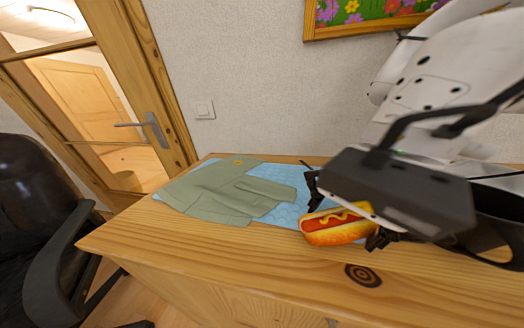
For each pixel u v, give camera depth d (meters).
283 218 0.256
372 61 0.356
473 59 0.097
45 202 0.479
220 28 0.386
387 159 0.085
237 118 0.514
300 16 0.341
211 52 0.421
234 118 0.517
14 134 0.457
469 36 0.097
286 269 0.183
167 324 0.602
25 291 0.320
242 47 0.398
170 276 0.246
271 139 0.529
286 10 0.341
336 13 0.316
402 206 0.075
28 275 0.335
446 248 0.192
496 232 0.149
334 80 0.393
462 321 0.135
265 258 0.197
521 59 0.089
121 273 0.744
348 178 0.089
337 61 0.370
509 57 0.090
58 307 0.333
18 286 0.419
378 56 0.349
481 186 0.193
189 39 0.416
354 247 0.205
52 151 0.902
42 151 0.490
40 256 0.365
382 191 0.078
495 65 0.093
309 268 0.183
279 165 0.459
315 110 0.444
